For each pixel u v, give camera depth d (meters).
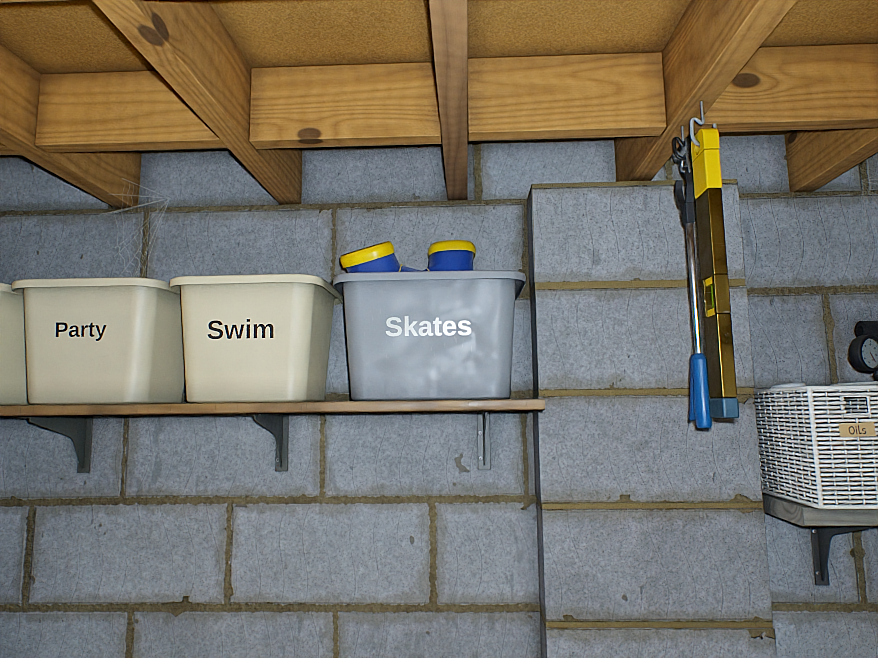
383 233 1.449
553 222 1.331
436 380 1.145
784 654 1.291
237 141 1.132
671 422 1.261
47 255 1.474
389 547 1.352
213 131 1.090
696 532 1.230
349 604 1.339
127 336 1.174
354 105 1.136
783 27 1.054
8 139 1.113
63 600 1.364
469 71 1.128
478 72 1.127
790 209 1.418
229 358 1.164
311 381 1.210
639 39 1.083
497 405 1.087
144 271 1.459
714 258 0.941
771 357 1.375
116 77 1.161
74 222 1.483
